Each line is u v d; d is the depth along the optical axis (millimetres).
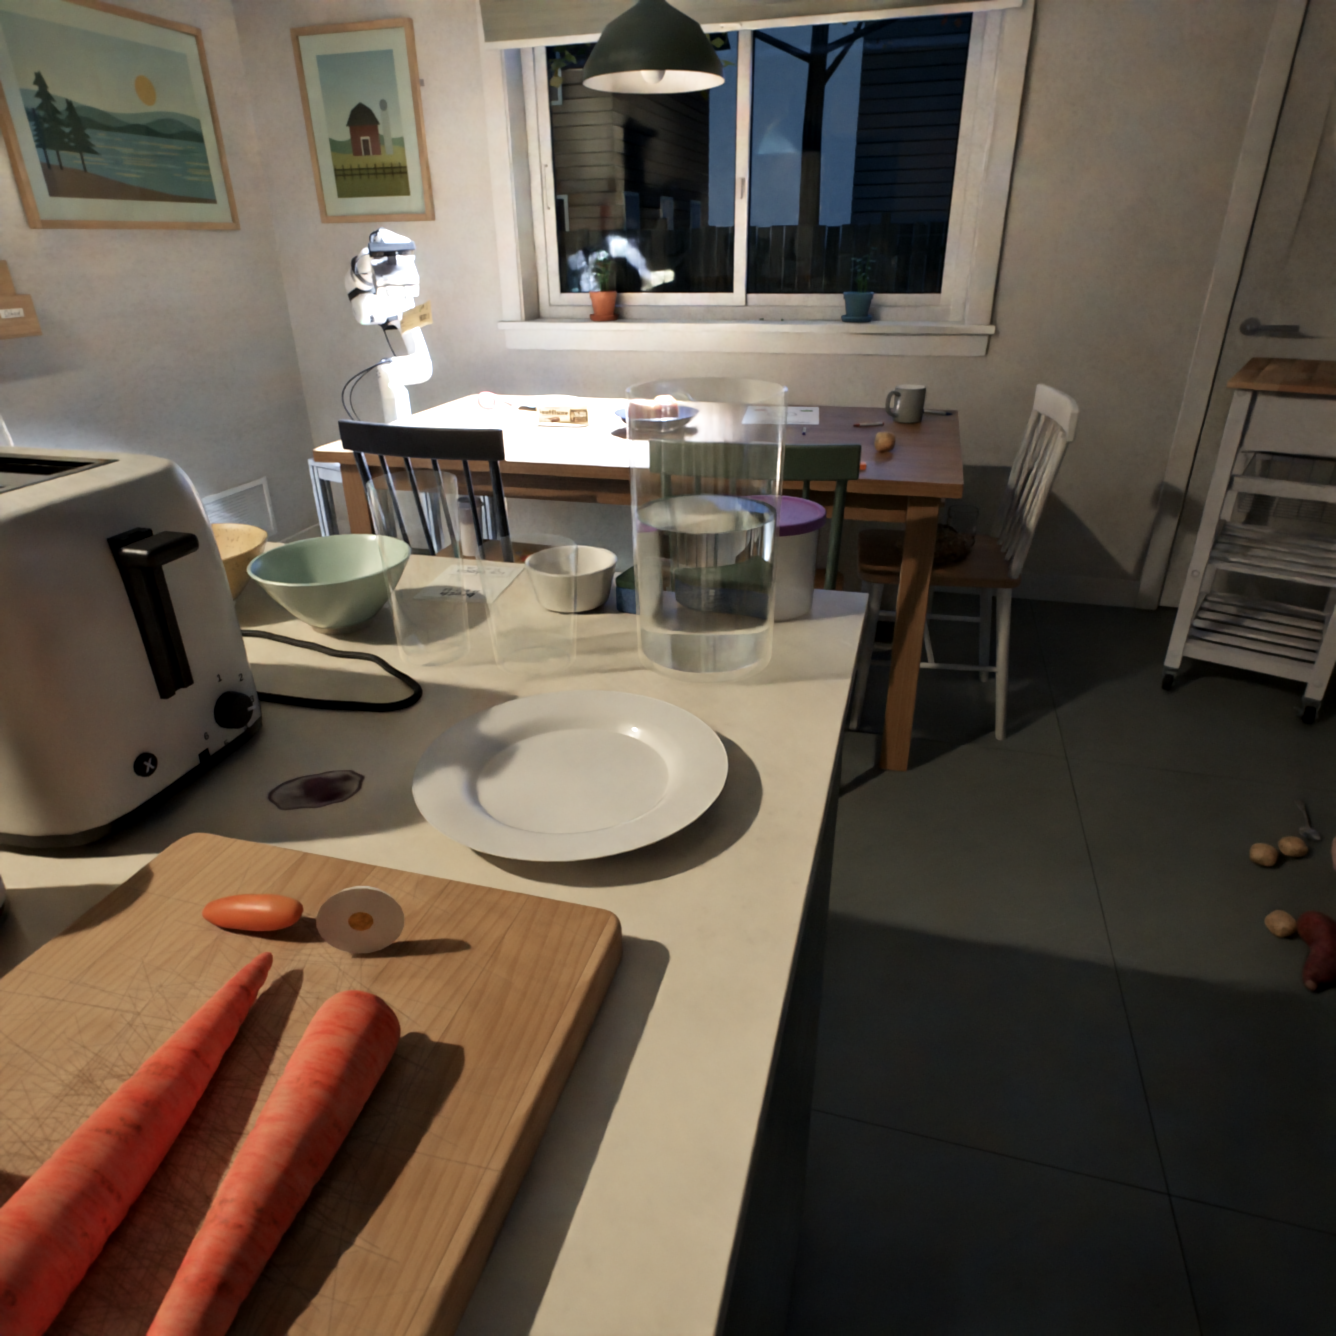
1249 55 2469
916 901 1794
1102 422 2957
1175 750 2299
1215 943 1676
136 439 2986
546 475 2184
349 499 2349
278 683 681
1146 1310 1109
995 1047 1470
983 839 1974
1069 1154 1298
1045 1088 1398
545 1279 287
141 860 487
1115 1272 1150
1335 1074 1413
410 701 642
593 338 3304
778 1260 776
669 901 450
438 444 1920
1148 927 1717
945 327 2938
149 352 2999
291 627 781
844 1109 1370
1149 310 2787
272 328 3544
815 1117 1359
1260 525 2961
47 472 539
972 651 2863
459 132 3143
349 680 684
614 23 1987
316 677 690
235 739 574
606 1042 372
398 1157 303
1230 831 1987
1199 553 2426
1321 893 1797
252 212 3376
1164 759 2261
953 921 1741
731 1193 312
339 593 715
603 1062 363
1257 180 2565
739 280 3230
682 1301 281
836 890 1828
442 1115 317
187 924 409
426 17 3016
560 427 2487
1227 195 2612
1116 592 3162
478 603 826
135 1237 280
